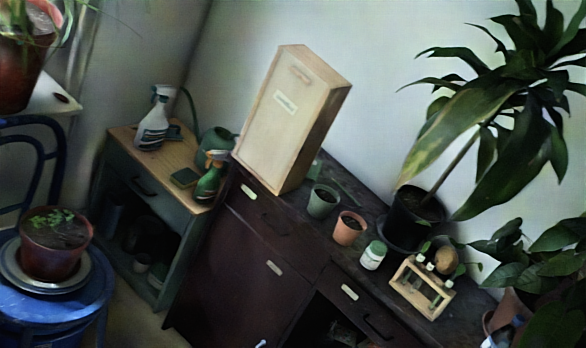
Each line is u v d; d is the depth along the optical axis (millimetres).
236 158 2006
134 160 2336
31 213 1829
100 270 1998
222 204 2161
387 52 2111
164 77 2476
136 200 2766
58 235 1821
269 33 2314
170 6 2247
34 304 1799
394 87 2137
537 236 2052
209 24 2433
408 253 2096
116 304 2504
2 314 1731
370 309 1989
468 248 2187
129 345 2401
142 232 2656
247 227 2137
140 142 2328
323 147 2351
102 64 2188
